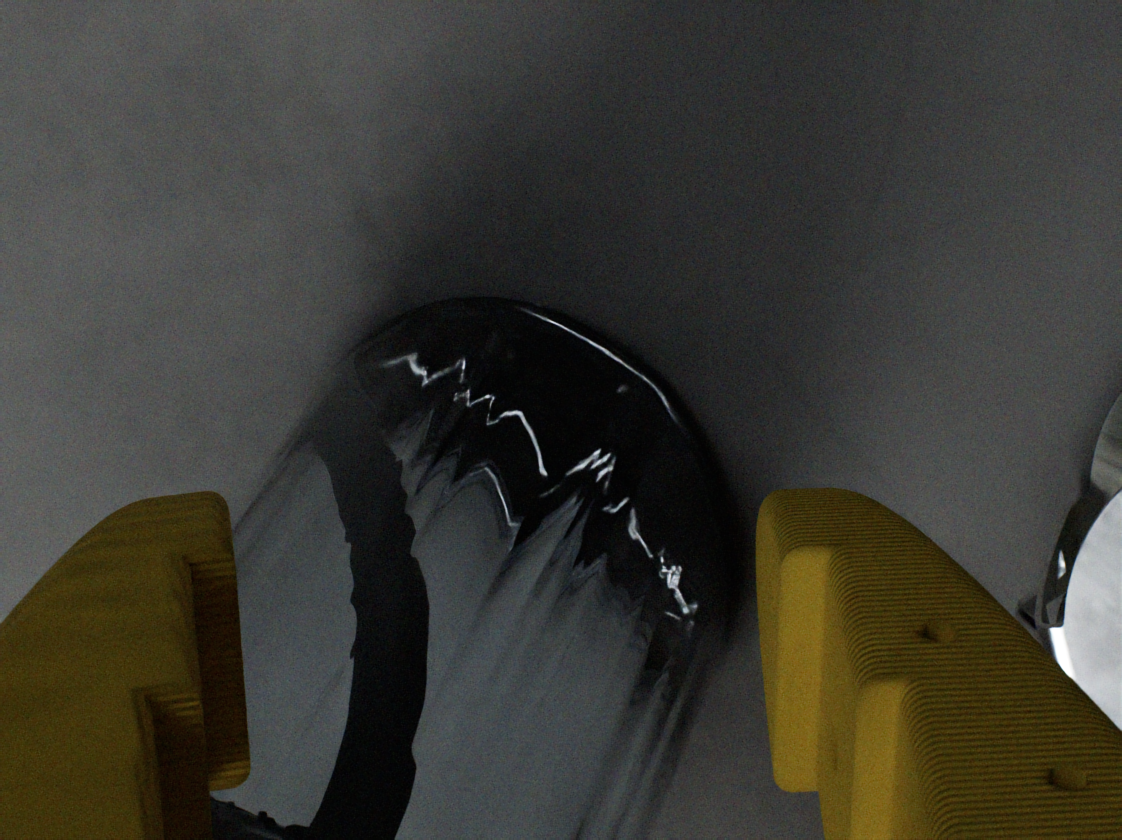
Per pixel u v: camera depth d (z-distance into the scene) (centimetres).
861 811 11.3
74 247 21.7
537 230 20.5
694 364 20.5
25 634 11.4
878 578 11.6
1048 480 20.0
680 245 20.2
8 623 11.5
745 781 21.7
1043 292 19.5
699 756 21.8
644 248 20.3
